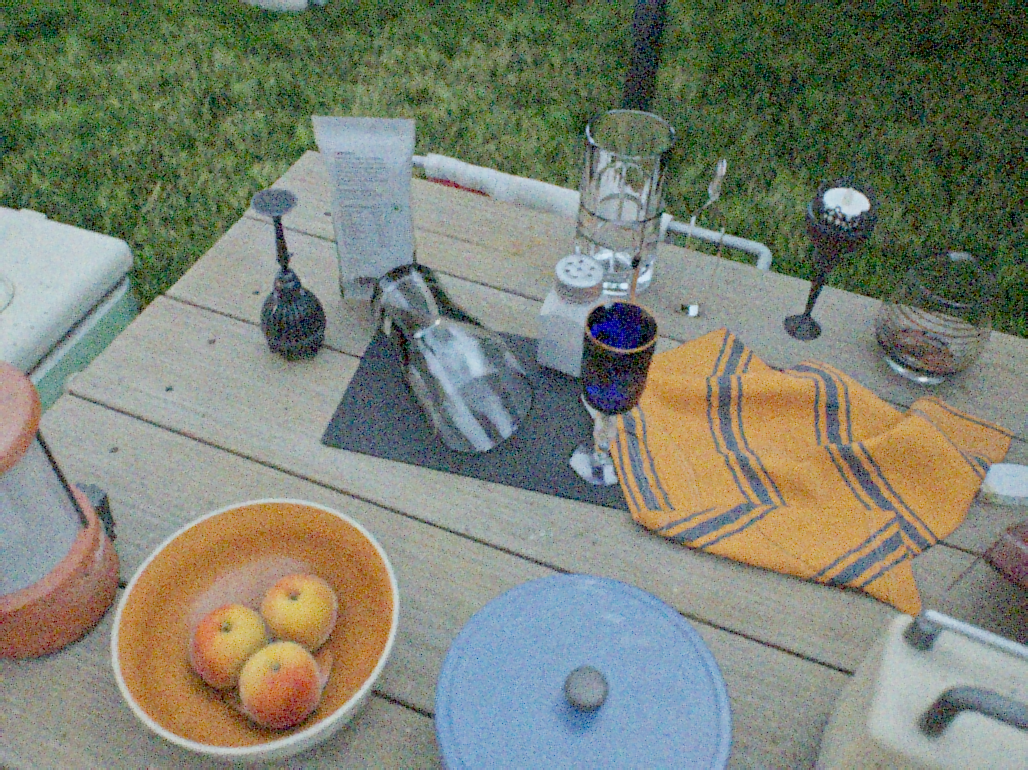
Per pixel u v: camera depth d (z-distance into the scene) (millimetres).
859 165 2367
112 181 2196
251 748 481
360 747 553
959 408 759
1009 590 640
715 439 725
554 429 727
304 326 743
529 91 2532
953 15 2930
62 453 700
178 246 2087
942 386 776
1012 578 534
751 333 814
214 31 2742
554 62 2647
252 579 609
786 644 608
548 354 761
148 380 754
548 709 495
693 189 2248
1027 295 2019
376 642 572
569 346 743
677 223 933
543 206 967
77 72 2529
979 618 624
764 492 689
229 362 771
